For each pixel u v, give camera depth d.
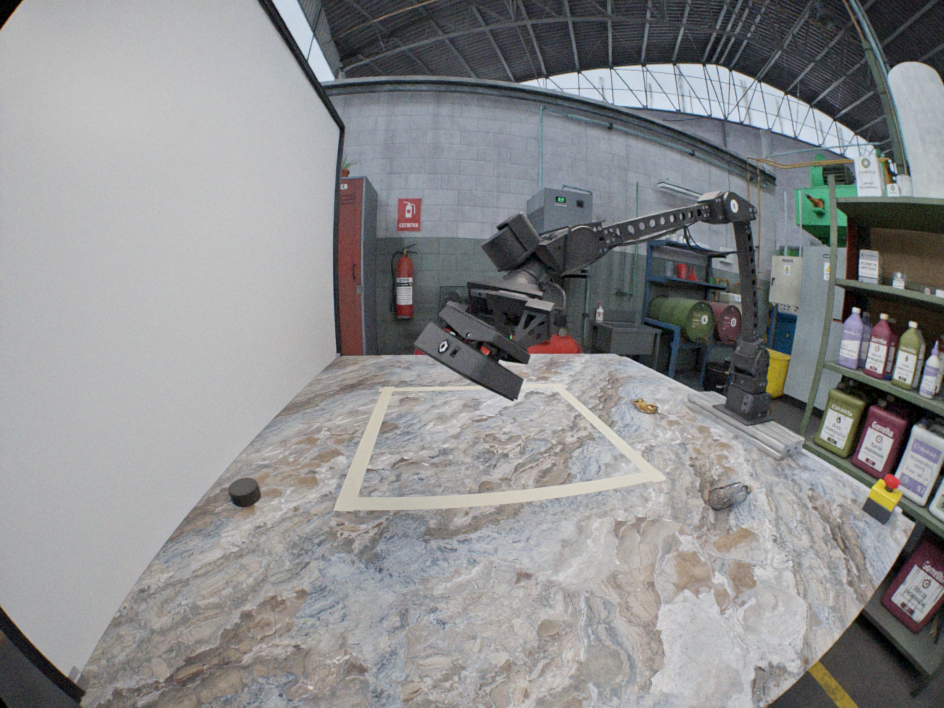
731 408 0.728
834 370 0.835
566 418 0.818
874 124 3.990
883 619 0.331
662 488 0.514
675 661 0.208
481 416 0.821
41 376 0.126
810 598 0.215
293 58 0.548
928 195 0.302
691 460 0.597
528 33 6.802
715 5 4.065
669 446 0.661
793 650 0.161
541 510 0.477
